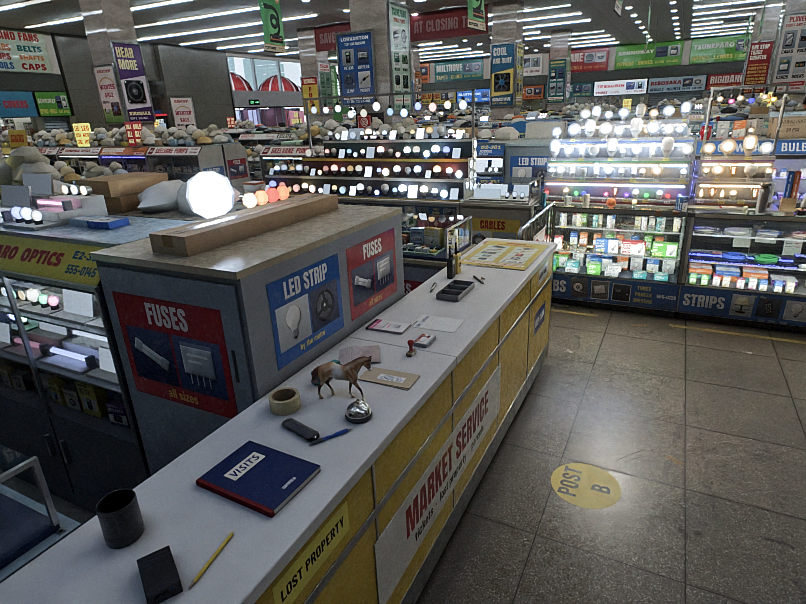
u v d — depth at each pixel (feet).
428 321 7.561
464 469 7.511
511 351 9.244
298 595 4.046
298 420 5.274
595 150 15.456
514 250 10.975
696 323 14.641
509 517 8.064
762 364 12.288
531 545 7.540
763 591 6.722
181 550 3.759
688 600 6.637
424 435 5.999
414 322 7.548
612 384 11.694
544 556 7.351
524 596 6.772
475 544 7.597
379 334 7.208
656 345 13.445
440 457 6.534
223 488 4.283
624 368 12.366
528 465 9.198
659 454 9.344
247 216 6.774
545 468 9.105
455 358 6.445
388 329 7.278
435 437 6.330
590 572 7.076
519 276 9.373
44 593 3.475
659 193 14.567
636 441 9.722
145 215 8.466
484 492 8.603
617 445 9.631
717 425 10.096
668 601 6.633
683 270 14.454
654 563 7.175
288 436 5.020
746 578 6.908
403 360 6.432
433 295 8.614
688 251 14.241
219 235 6.192
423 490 6.138
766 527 7.698
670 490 8.483
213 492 4.313
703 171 14.449
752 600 6.609
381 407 5.438
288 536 3.837
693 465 9.034
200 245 5.958
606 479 8.780
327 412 5.391
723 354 12.835
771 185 13.825
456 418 6.958
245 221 6.543
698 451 9.383
